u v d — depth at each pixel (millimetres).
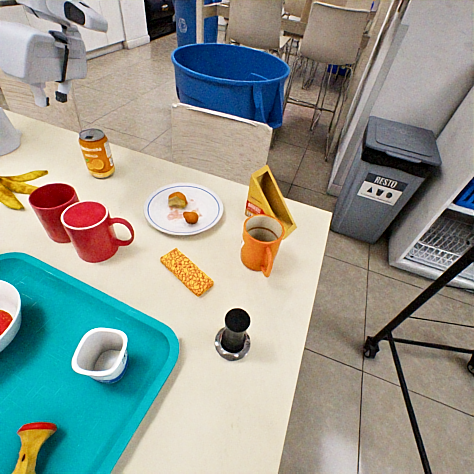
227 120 959
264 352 479
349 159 1858
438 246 1628
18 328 428
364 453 1015
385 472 985
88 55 3404
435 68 1403
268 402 428
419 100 1511
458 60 1356
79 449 364
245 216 708
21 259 525
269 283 578
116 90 2908
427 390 1191
